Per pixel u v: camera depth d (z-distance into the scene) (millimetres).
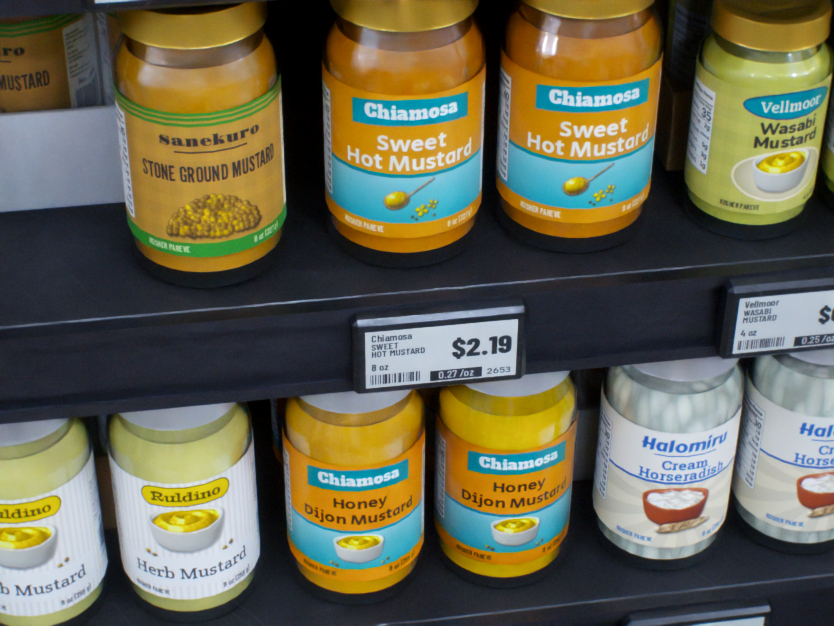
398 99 648
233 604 796
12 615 769
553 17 669
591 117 666
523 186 693
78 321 666
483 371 692
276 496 856
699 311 706
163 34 622
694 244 711
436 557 822
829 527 814
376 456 747
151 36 625
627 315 702
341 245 708
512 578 811
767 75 670
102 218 723
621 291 689
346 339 686
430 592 803
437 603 798
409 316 673
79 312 670
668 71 757
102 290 682
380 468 749
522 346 688
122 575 811
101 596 788
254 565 791
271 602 797
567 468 782
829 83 685
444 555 811
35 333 659
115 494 762
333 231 703
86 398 682
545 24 664
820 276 696
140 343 671
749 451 809
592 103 662
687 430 766
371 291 682
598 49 653
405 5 631
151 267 695
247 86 641
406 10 632
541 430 754
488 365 690
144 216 671
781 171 692
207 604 781
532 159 683
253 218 671
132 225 682
